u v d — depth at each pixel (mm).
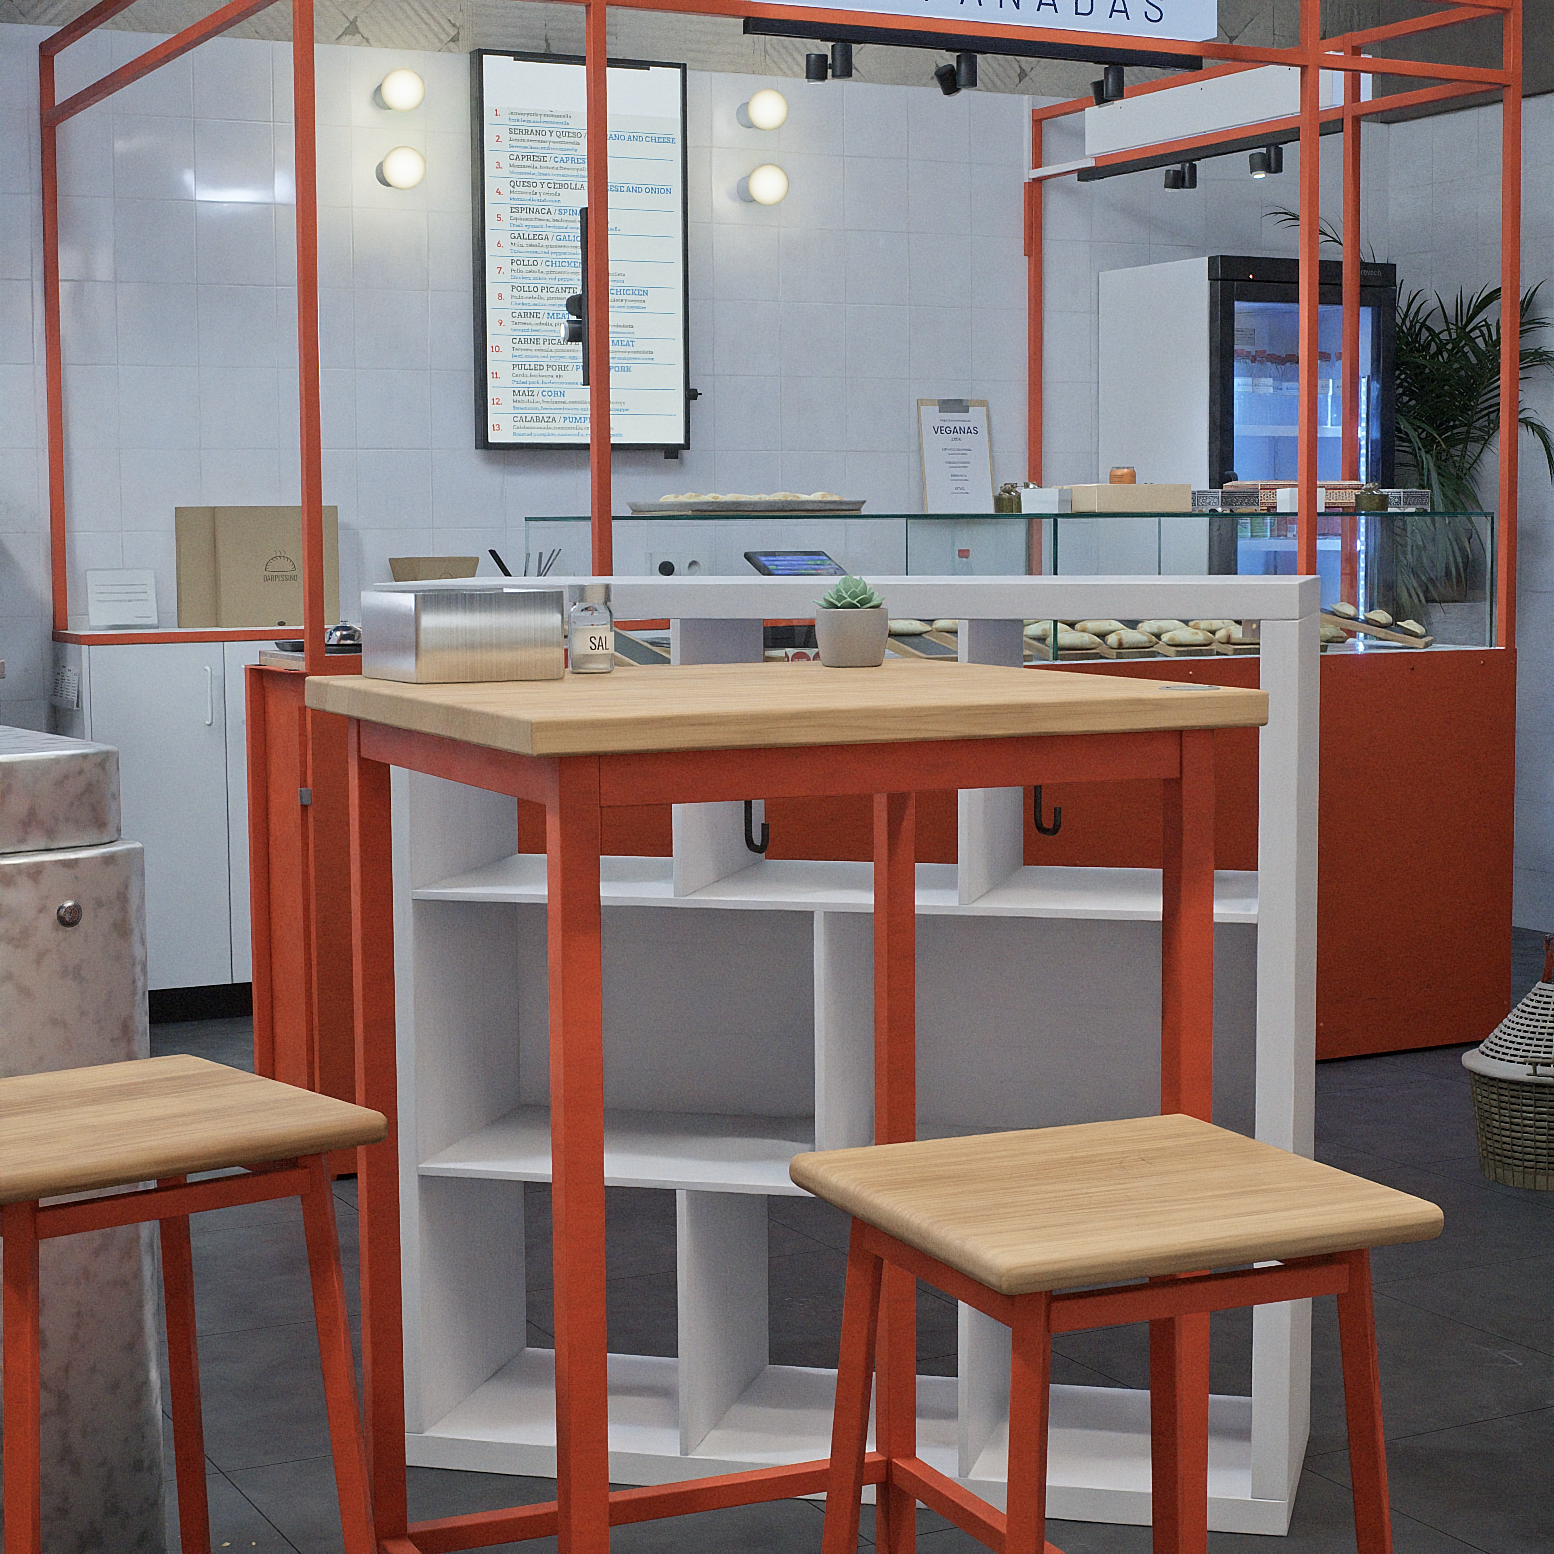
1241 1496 3280
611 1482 3471
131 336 6776
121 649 6538
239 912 6718
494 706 2038
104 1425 2682
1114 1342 4056
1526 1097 4920
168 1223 2275
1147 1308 1731
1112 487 5951
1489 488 8150
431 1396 3554
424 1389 3531
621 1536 3290
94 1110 2088
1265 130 6925
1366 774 6100
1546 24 7788
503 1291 3809
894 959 2661
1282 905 3200
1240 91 6954
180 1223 2274
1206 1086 2207
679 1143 3613
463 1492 3444
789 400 7605
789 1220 4785
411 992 3478
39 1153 1945
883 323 7719
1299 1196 1798
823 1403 3646
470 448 7198
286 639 7003
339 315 7011
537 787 2015
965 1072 3700
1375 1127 5473
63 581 6719
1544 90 7810
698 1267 3472
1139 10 5611
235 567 6841
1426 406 7920
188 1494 2320
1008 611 3248
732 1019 3773
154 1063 2271
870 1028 3596
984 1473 3370
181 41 5539
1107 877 3538
